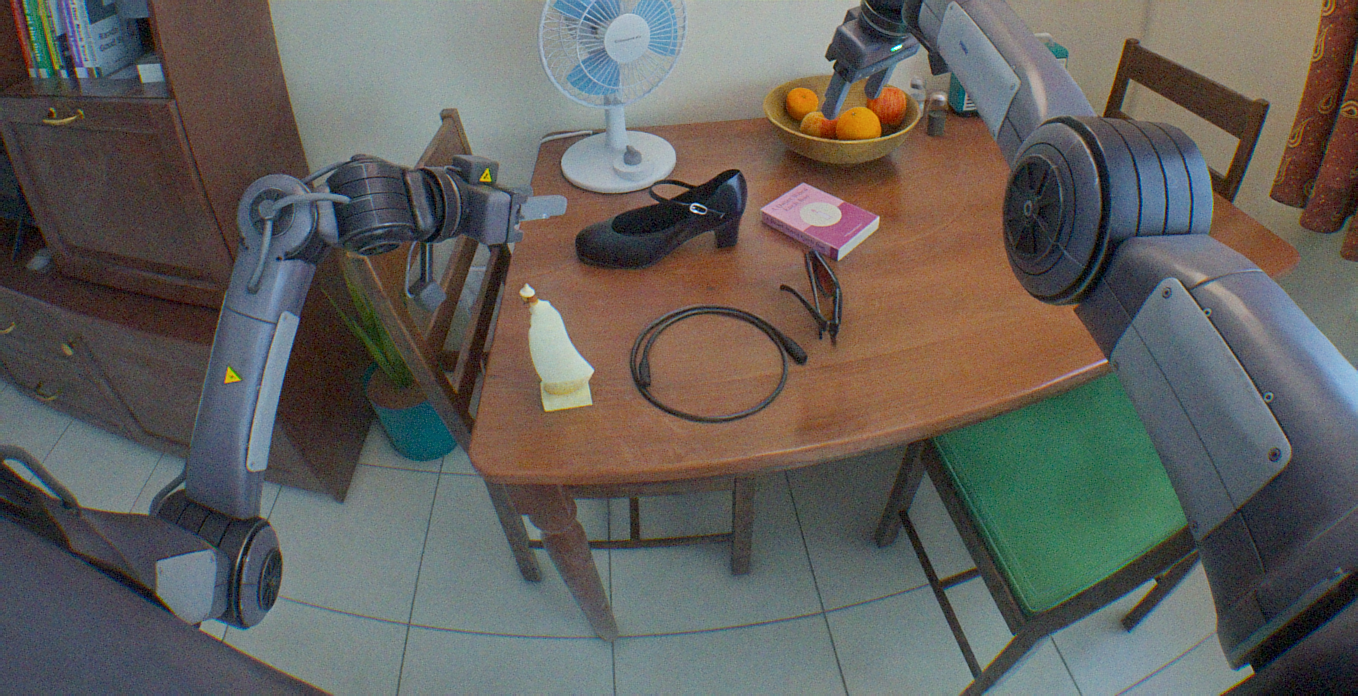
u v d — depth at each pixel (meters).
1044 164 0.246
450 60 1.161
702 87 1.236
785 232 0.850
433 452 1.073
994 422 0.731
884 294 0.705
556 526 0.529
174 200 0.757
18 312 0.686
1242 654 0.052
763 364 0.606
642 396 0.564
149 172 0.734
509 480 0.459
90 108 0.692
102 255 0.765
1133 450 0.604
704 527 0.952
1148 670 0.422
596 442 0.501
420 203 0.462
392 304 0.595
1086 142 0.231
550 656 0.645
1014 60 0.342
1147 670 0.423
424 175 0.480
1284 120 0.890
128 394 0.758
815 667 0.623
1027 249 0.246
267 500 0.846
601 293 0.732
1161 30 1.290
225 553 0.203
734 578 0.829
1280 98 0.905
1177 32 1.232
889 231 0.837
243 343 0.308
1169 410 0.140
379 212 0.409
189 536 0.175
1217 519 0.095
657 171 1.011
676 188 0.987
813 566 0.843
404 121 1.182
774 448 0.491
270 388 0.310
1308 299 0.749
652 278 0.763
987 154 1.029
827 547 0.883
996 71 0.351
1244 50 1.013
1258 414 0.103
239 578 0.197
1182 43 1.215
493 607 0.733
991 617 0.655
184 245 0.775
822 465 1.093
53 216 0.731
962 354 0.585
